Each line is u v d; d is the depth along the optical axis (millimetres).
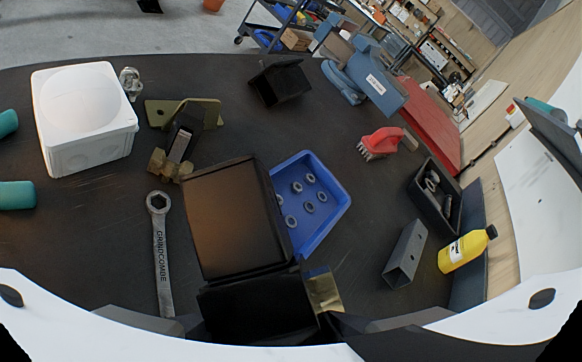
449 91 2386
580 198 225
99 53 1547
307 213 385
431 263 466
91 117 223
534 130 621
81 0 1770
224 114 439
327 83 791
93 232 205
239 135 425
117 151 266
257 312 63
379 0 6158
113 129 236
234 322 63
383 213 496
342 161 542
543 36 1367
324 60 888
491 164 866
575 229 194
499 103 1443
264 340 59
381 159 652
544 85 841
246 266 71
